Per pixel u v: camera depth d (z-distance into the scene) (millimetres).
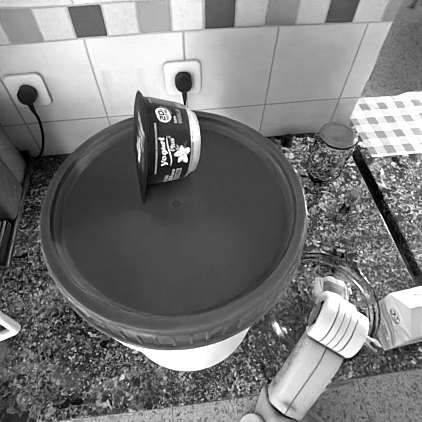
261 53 729
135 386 582
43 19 611
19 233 758
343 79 814
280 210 368
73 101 770
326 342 397
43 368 596
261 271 327
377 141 917
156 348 308
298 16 669
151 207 370
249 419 446
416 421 1313
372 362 604
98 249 340
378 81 2597
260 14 657
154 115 319
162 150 322
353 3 659
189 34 674
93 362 603
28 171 837
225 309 290
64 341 624
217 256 336
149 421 1306
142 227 355
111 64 706
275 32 693
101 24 634
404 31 3052
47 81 719
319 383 405
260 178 395
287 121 907
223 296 312
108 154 416
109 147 422
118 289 316
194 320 285
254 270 327
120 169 402
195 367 552
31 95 704
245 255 336
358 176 859
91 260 333
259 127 912
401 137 928
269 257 335
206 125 440
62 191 373
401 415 1321
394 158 882
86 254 337
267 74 776
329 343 395
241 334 462
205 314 288
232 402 1347
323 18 678
